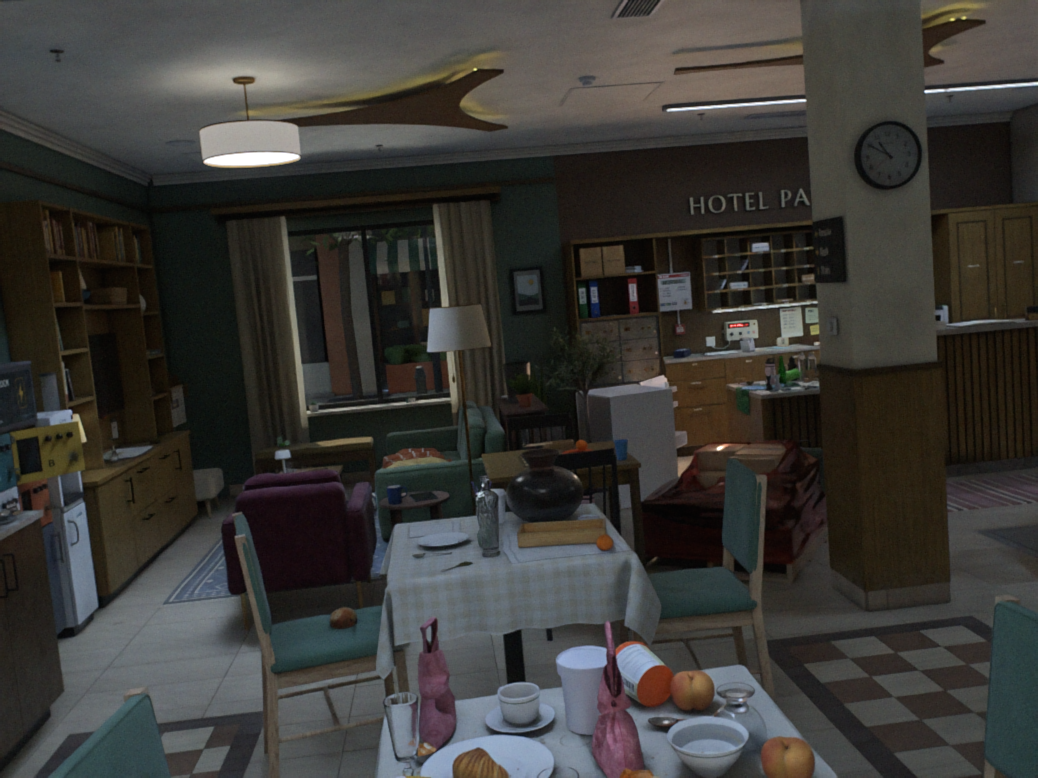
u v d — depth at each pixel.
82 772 1.694
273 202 8.871
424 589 3.198
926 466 4.624
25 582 3.979
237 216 8.674
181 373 8.946
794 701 3.779
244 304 8.746
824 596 4.939
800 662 4.154
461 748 1.935
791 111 8.260
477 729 2.055
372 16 4.460
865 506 4.613
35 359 5.644
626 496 7.197
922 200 4.518
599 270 8.813
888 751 3.334
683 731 1.847
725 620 3.558
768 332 9.419
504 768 1.807
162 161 8.016
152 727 1.960
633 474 4.948
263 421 8.882
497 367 9.048
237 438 9.046
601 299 9.243
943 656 4.078
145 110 6.025
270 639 3.557
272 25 4.464
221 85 5.544
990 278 9.137
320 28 4.580
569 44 5.298
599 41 5.289
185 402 8.972
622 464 4.929
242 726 3.990
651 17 4.894
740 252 9.294
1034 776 1.943
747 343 9.000
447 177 9.017
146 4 4.014
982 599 4.703
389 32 4.751
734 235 9.303
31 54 4.592
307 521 5.101
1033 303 9.195
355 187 8.946
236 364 8.985
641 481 7.235
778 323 9.420
